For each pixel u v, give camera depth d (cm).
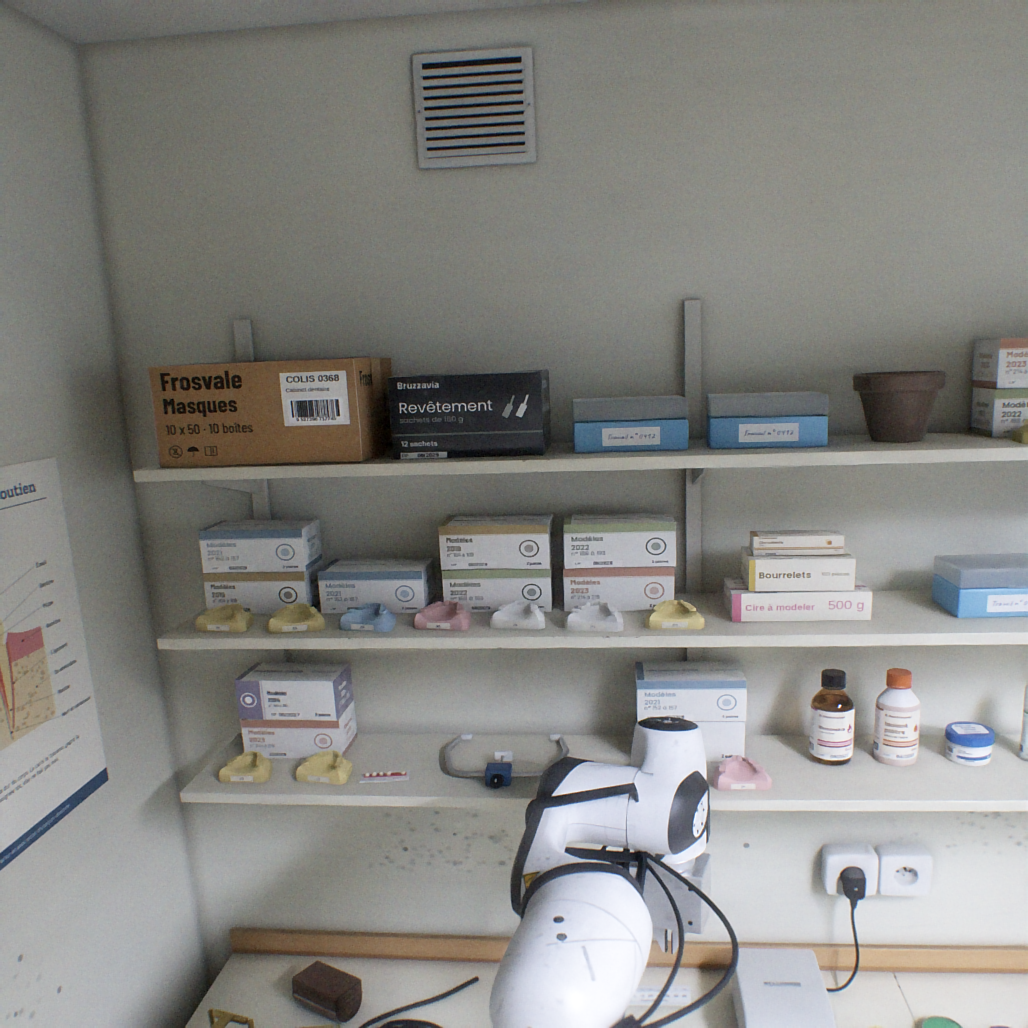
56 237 127.6
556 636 121.9
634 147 129.1
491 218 133.2
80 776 130.2
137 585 147.7
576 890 77.0
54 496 126.0
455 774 133.6
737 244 130.7
